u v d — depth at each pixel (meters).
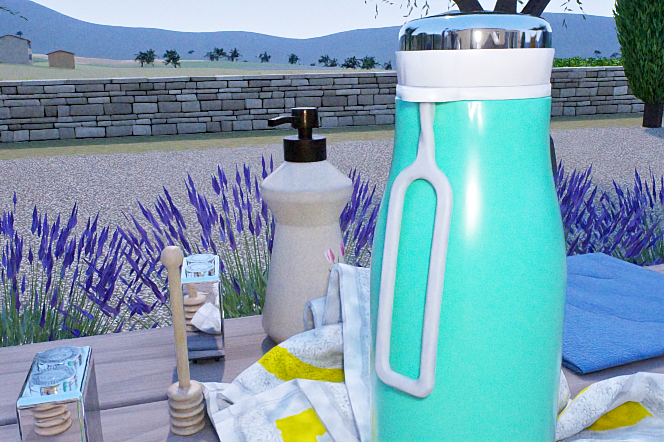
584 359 0.432
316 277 0.454
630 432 0.332
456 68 0.199
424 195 0.211
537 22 0.201
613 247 1.752
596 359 0.431
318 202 0.437
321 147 0.450
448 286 0.207
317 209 0.441
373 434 0.249
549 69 0.210
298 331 0.456
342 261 0.468
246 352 0.469
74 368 0.301
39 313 1.910
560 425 0.333
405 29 0.214
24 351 0.478
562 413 0.340
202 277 0.435
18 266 2.082
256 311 1.865
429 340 0.206
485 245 0.204
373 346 0.240
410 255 0.214
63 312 1.700
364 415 0.311
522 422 0.219
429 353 0.206
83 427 0.288
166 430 0.372
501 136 0.202
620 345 0.447
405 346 0.221
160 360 0.459
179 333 0.358
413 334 0.217
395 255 0.215
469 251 0.204
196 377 0.434
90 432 0.300
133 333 0.506
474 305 0.206
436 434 0.221
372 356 0.243
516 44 0.198
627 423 0.347
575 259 0.630
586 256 0.640
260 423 0.329
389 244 0.214
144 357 0.464
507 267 0.205
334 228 0.461
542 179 0.212
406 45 0.213
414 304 0.214
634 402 0.344
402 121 0.219
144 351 0.474
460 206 0.205
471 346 0.210
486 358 0.210
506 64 0.198
